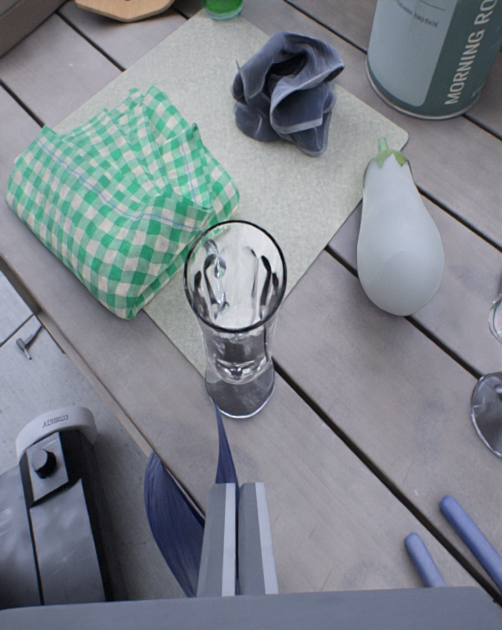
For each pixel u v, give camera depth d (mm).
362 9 609
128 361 394
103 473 1204
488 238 451
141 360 394
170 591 1087
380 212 378
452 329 406
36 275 432
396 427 368
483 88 541
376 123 514
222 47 573
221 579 97
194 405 376
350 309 415
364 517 339
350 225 456
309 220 457
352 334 404
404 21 461
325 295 421
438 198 470
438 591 77
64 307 417
